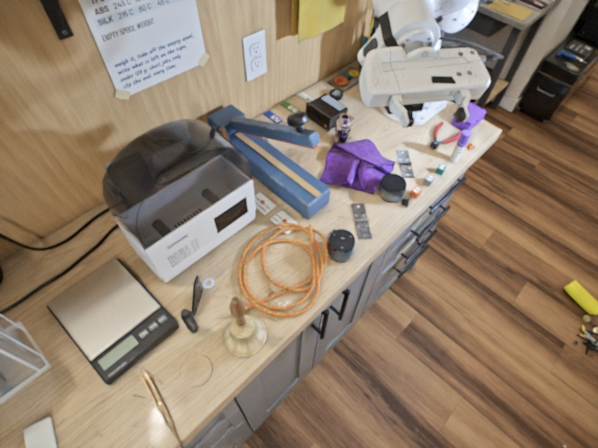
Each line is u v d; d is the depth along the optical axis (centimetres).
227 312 75.5
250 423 116.5
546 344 171.9
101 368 65.7
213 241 81.0
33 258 79.3
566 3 215.0
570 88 243.1
